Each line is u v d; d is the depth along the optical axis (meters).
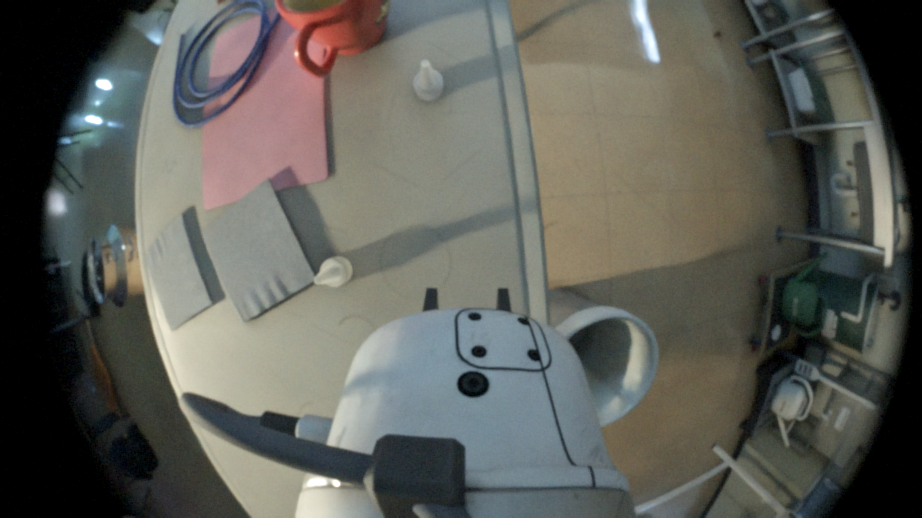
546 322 0.340
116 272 0.583
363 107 0.293
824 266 1.100
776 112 1.093
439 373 0.067
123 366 0.983
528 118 0.309
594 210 1.082
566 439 0.056
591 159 1.056
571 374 0.076
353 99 0.290
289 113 0.284
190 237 0.290
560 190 1.063
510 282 0.330
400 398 0.062
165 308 0.293
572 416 0.063
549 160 1.045
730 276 1.180
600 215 1.086
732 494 1.201
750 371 1.292
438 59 0.291
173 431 1.072
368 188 0.305
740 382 1.292
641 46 1.004
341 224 0.308
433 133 0.303
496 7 0.286
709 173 1.101
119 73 0.679
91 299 0.870
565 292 1.024
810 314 0.887
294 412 0.333
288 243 0.299
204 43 0.247
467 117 0.303
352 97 0.290
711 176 1.104
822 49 0.550
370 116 0.295
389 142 0.300
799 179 1.163
